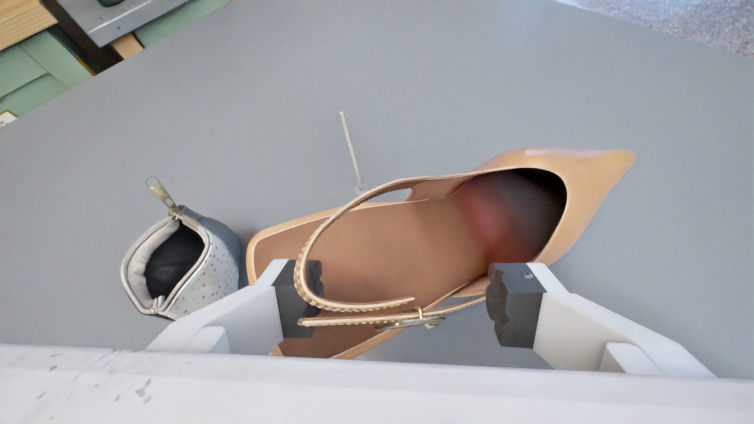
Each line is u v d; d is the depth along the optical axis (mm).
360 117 384
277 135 387
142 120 436
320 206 324
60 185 390
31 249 343
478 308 254
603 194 188
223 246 244
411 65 423
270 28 519
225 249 249
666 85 349
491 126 351
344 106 398
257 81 449
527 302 77
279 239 120
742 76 342
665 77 355
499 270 86
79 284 313
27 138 448
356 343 115
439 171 328
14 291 318
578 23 424
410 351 244
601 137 324
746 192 275
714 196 277
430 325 86
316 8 534
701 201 276
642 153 308
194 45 522
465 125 356
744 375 211
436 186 151
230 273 262
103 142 422
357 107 394
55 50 548
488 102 370
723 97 331
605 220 278
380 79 417
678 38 385
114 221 349
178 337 64
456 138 348
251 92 437
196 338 63
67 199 376
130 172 386
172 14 640
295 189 340
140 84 483
